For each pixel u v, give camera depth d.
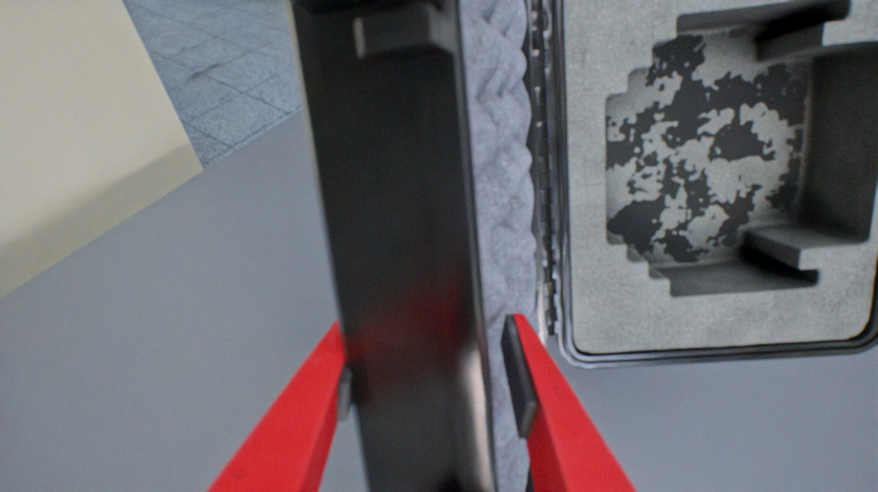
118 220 0.746
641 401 0.417
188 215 0.592
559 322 0.247
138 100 0.691
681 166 0.272
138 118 0.702
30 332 0.478
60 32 0.581
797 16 0.233
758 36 0.252
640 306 0.243
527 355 0.096
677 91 0.262
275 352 0.457
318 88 0.072
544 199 0.226
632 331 0.248
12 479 0.383
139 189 0.752
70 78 0.611
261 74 2.319
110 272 0.531
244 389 0.432
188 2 2.980
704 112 0.264
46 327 0.482
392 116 0.069
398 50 0.054
